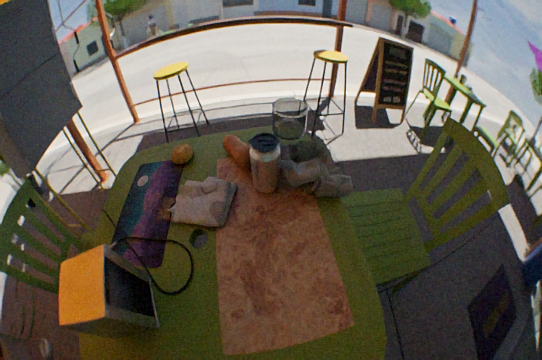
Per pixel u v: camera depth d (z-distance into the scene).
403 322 0.705
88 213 1.186
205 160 0.513
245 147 0.452
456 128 0.450
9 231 0.188
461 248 0.897
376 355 0.206
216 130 1.836
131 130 1.988
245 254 0.344
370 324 0.245
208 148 0.547
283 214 0.399
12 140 0.275
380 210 0.697
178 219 0.377
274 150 0.351
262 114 2.001
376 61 1.698
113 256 0.211
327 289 0.295
